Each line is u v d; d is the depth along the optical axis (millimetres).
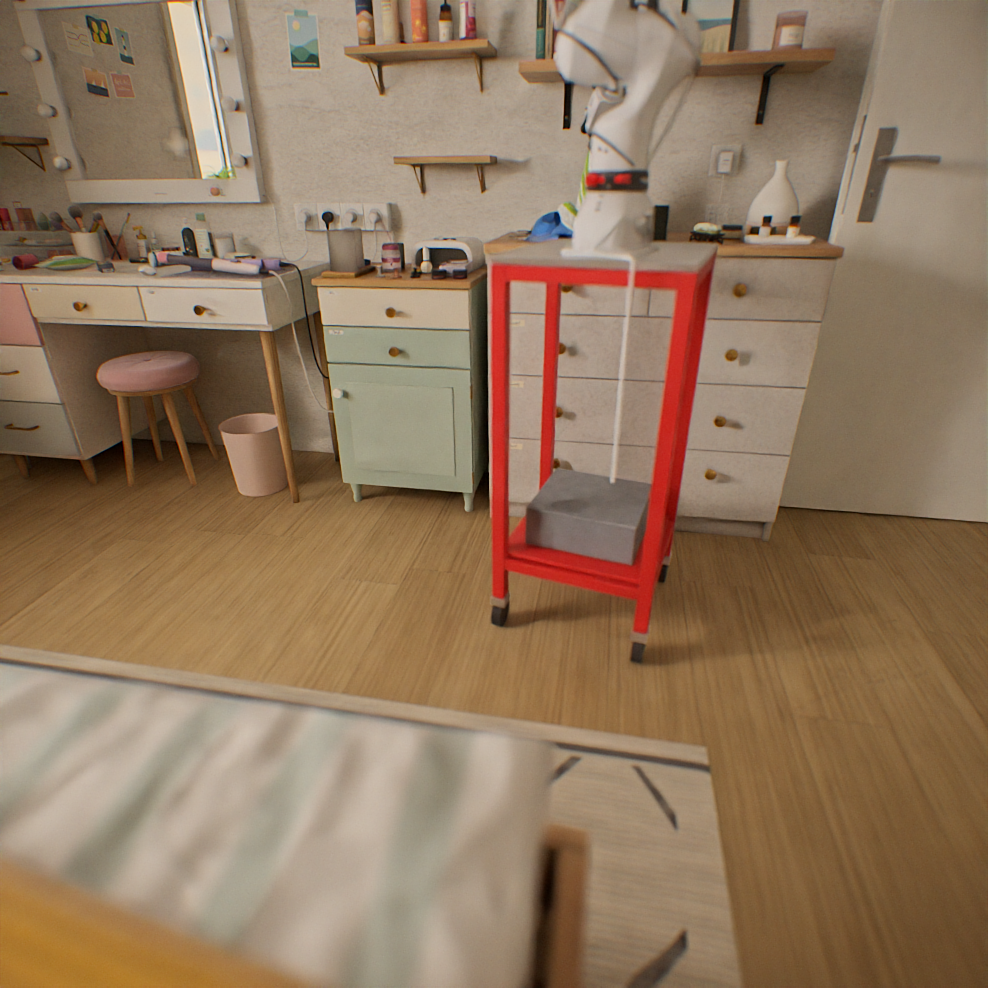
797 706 1321
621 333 1701
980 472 1932
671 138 1848
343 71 1935
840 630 1541
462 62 1863
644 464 1862
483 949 406
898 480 1992
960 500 1983
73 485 2320
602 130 1127
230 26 1899
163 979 346
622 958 892
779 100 1757
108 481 2348
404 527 2018
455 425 1931
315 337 2359
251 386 2509
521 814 494
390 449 2011
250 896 427
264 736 551
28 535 1992
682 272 1048
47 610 1641
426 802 489
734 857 1029
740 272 1575
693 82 1777
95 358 2237
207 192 2143
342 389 1950
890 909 954
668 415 1161
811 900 967
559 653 1475
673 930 925
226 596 1689
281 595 1691
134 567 1821
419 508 2134
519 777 521
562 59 1082
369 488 2276
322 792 496
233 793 498
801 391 1679
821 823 1082
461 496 2212
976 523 2009
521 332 1753
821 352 1863
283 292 1902
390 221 2090
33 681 615
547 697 1350
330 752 533
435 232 2100
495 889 442
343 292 1807
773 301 1591
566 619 1589
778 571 1774
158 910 423
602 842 1048
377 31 1869
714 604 1639
